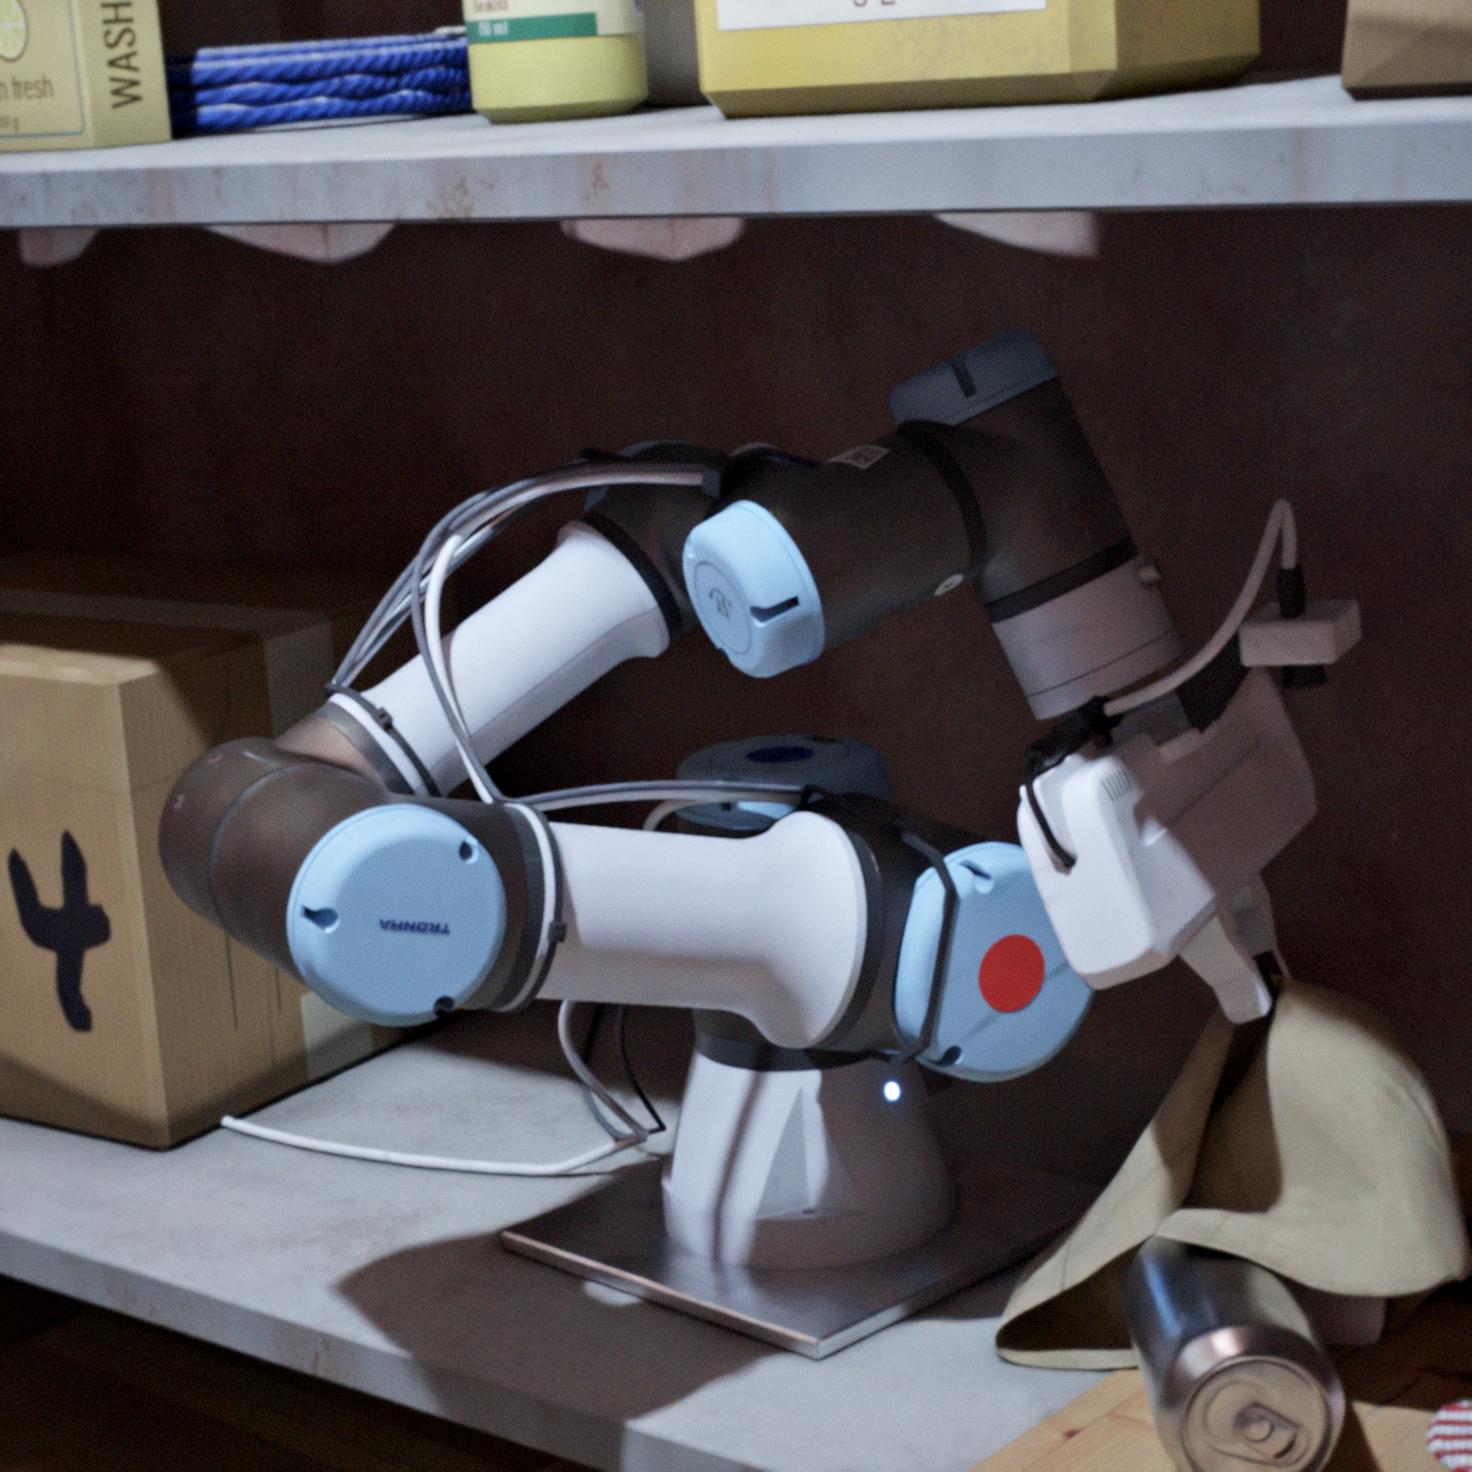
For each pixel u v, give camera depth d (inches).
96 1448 65.41
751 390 66.67
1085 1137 57.14
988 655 64.10
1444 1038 58.96
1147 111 40.20
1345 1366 46.97
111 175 48.11
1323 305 56.60
